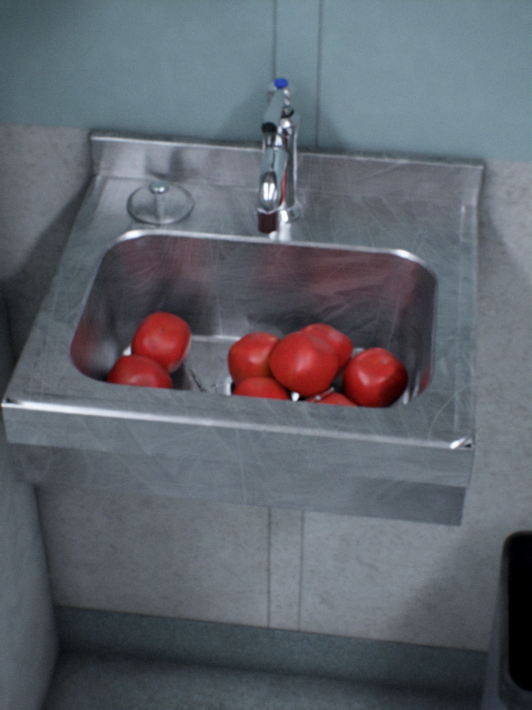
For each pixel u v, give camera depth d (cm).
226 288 134.5
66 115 136.0
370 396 126.4
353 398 127.5
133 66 131.2
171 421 111.8
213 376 133.8
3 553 162.1
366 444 110.6
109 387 114.5
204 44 128.7
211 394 114.0
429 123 131.2
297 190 136.6
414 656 187.3
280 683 192.8
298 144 134.7
